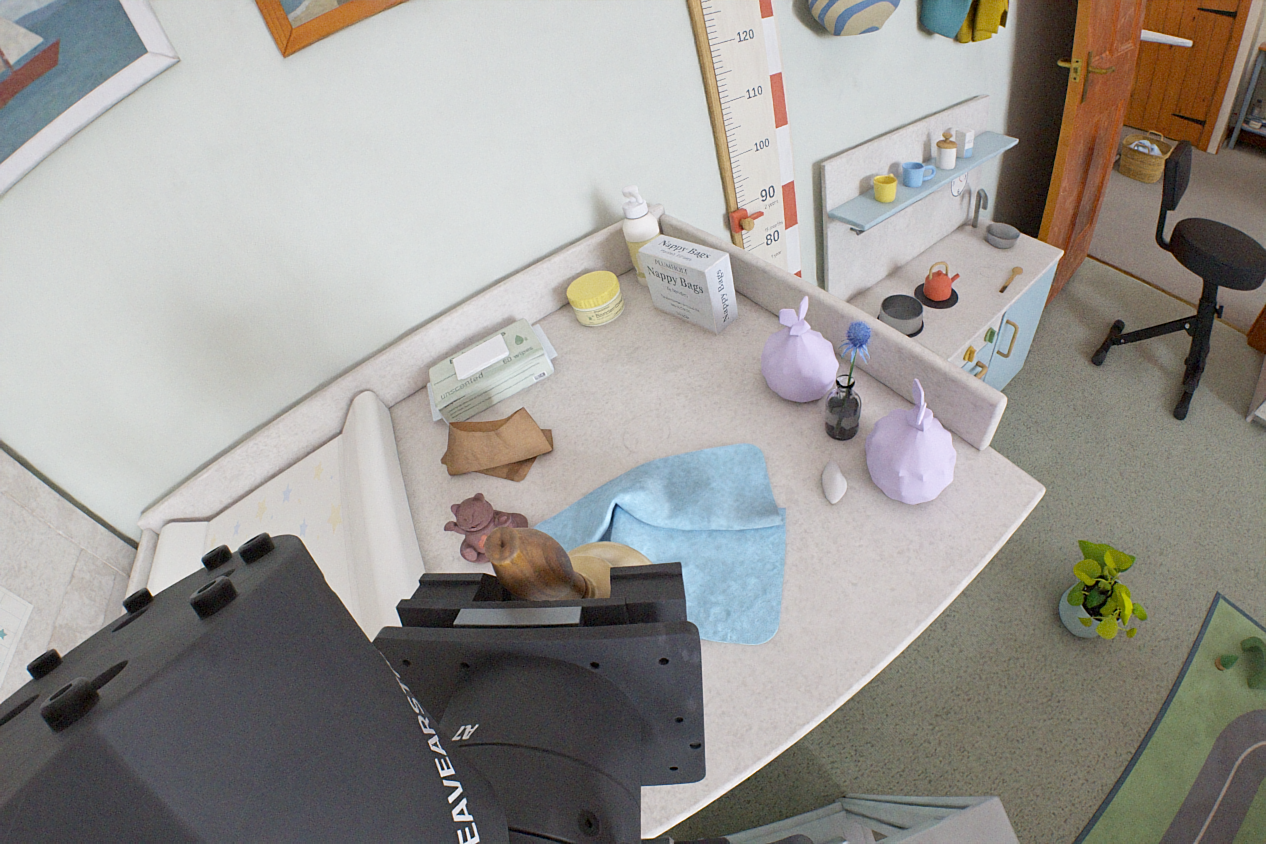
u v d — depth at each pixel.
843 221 0.929
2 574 0.334
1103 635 0.735
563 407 0.605
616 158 0.719
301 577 0.051
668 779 0.140
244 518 0.585
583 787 0.091
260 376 0.609
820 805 0.829
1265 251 0.792
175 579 0.502
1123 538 0.972
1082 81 0.896
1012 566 1.053
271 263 0.545
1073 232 1.408
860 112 0.902
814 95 0.825
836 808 0.728
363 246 0.602
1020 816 0.667
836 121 0.885
